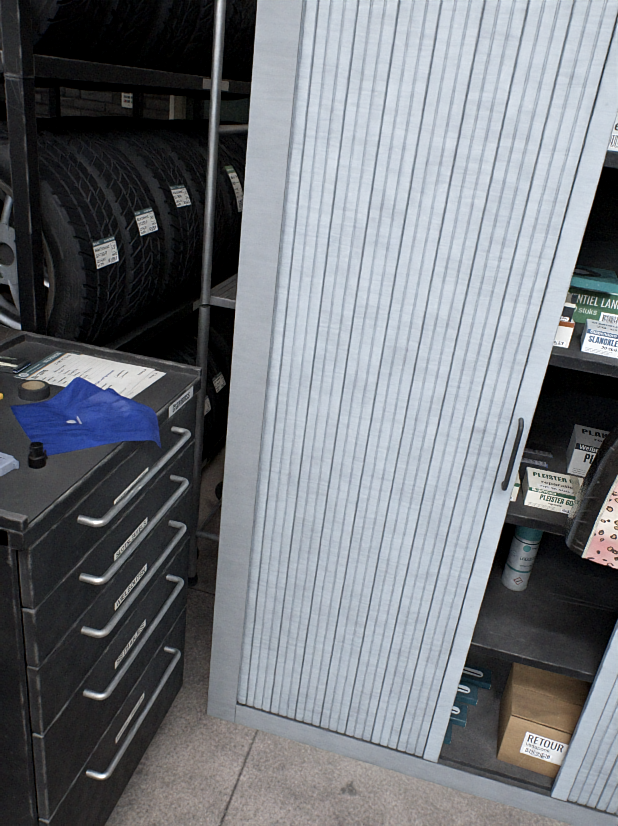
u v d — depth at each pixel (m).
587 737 1.551
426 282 1.254
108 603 1.157
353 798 1.652
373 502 1.460
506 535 1.863
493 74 1.101
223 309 3.071
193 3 1.778
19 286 1.483
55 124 1.720
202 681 1.922
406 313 1.286
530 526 1.414
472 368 1.295
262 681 1.741
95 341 1.731
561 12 1.047
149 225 1.801
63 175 1.528
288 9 1.128
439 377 1.318
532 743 1.658
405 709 1.665
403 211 1.217
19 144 1.358
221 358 2.883
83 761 1.192
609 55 1.050
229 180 2.399
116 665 1.247
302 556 1.560
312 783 1.676
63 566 0.977
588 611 1.709
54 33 1.372
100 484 1.038
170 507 1.353
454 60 1.107
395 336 1.309
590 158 1.109
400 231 1.232
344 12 1.124
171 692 1.617
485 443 1.346
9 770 1.052
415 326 1.291
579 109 1.092
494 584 1.765
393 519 1.464
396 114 1.163
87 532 1.028
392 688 1.644
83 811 1.239
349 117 1.180
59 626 1.003
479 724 1.801
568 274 1.185
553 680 1.756
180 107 4.287
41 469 0.985
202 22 1.884
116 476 1.086
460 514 1.419
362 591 1.560
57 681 1.033
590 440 1.593
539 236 1.177
